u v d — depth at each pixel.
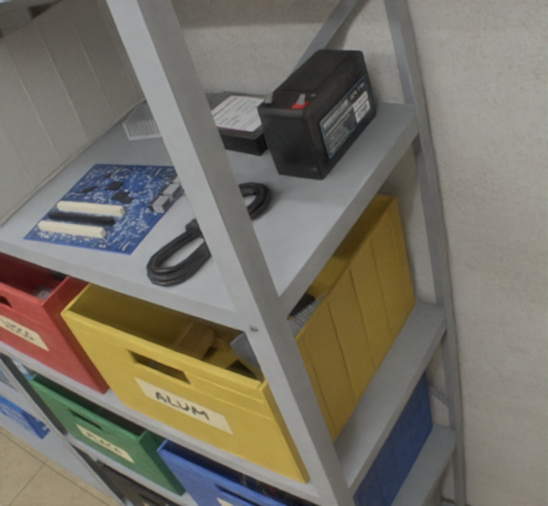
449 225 0.967
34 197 0.921
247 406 0.784
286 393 0.673
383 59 0.832
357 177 0.731
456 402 1.197
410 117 0.800
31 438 2.101
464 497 1.481
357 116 0.775
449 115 0.834
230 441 0.906
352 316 0.884
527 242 0.899
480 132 0.823
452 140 0.859
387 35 0.802
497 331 1.061
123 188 0.857
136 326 1.074
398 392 0.951
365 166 0.743
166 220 0.771
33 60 0.874
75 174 0.936
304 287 0.651
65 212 0.835
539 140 0.776
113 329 0.881
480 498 1.492
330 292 0.822
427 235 0.976
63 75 0.924
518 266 0.940
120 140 0.979
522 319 1.008
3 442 2.253
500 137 0.810
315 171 0.738
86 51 0.947
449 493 1.560
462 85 0.790
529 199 0.847
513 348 1.066
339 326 0.858
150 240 0.749
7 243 0.849
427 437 1.289
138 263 0.721
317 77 0.738
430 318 1.043
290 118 0.703
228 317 0.634
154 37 0.427
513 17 0.682
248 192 0.750
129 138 0.968
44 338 1.083
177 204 0.791
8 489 2.068
